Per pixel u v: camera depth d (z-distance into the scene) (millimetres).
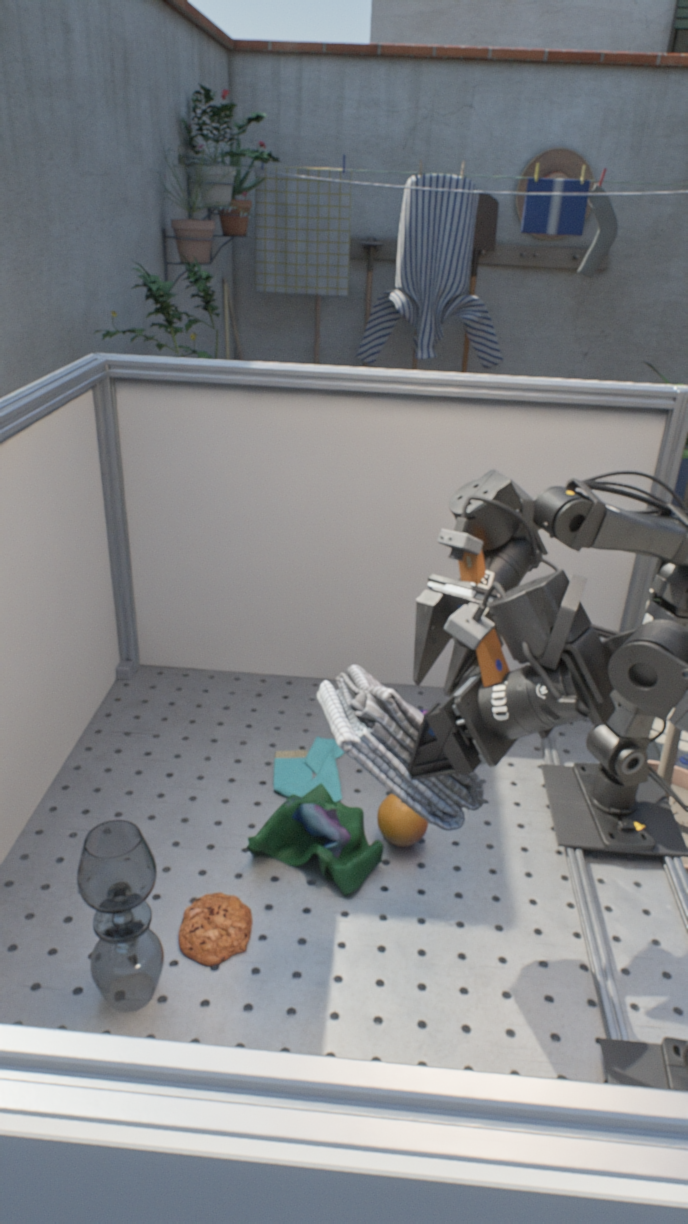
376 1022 963
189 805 1268
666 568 1108
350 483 1421
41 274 2026
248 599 1542
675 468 1335
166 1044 276
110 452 1398
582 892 1114
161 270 3003
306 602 1536
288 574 1512
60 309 2152
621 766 1169
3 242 1827
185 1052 274
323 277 3879
